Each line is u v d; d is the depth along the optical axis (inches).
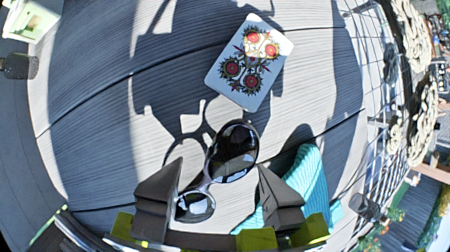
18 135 6.69
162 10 5.08
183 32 5.39
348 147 7.61
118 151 5.50
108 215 5.67
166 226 3.27
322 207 7.71
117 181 5.62
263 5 5.74
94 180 5.38
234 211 6.75
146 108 5.53
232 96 5.40
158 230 2.84
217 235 3.51
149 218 3.04
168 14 5.16
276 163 6.76
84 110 4.97
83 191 5.28
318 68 6.56
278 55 5.50
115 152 5.48
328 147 7.25
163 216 3.21
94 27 4.51
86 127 5.07
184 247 2.73
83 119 5.00
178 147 5.93
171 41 5.36
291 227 3.51
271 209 4.06
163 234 2.78
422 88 7.18
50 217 8.46
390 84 7.37
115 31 4.81
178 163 5.14
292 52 6.24
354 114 7.52
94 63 4.81
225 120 6.11
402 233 55.47
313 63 6.48
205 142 6.09
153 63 5.40
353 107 7.31
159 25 5.17
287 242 3.75
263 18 5.83
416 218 51.57
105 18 4.57
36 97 3.97
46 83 4.14
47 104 4.31
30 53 3.21
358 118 7.52
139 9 4.86
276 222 3.58
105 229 5.70
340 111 7.13
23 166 6.60
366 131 7.86
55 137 4.65
